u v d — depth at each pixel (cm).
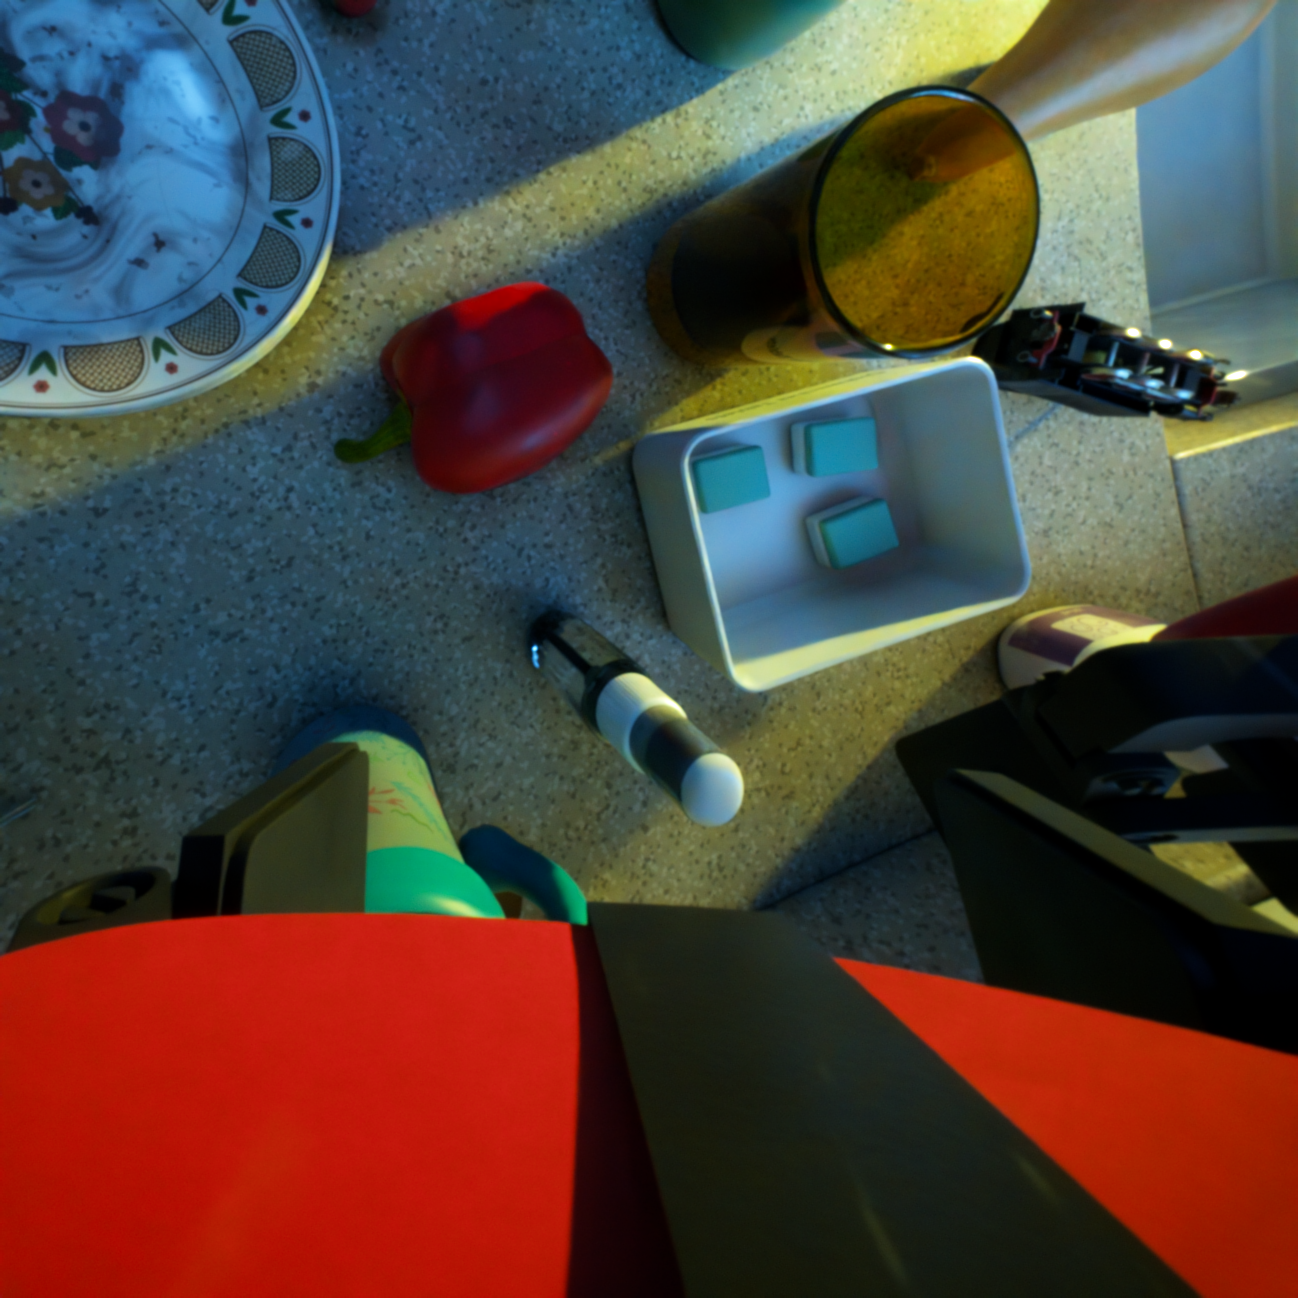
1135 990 6.7
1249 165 74.9
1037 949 8.0
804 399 27.7
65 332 21.5
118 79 21.9
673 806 31.7
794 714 33.4
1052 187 35.8
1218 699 12.0
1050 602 37.3
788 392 32.4
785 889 33.5
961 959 29.8
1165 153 72.2
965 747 17.4
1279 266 76.1
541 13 28.0
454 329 21.2
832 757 34.1
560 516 29.4
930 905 32.0
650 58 29.4
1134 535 38.5
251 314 22.4
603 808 30.7
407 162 26.7
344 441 24.9
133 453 24.5
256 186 22.8
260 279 22.6
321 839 9.4
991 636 36.4
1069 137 35.8
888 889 33.0
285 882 8.4
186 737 25.5
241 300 22.4
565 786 30.1
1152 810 14.5
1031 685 14.7
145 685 25.0
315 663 26.7
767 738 33.0
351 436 26.6
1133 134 36.8
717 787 18.5
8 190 21.3
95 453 24.2
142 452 24.6
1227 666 12.3
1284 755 14.2
